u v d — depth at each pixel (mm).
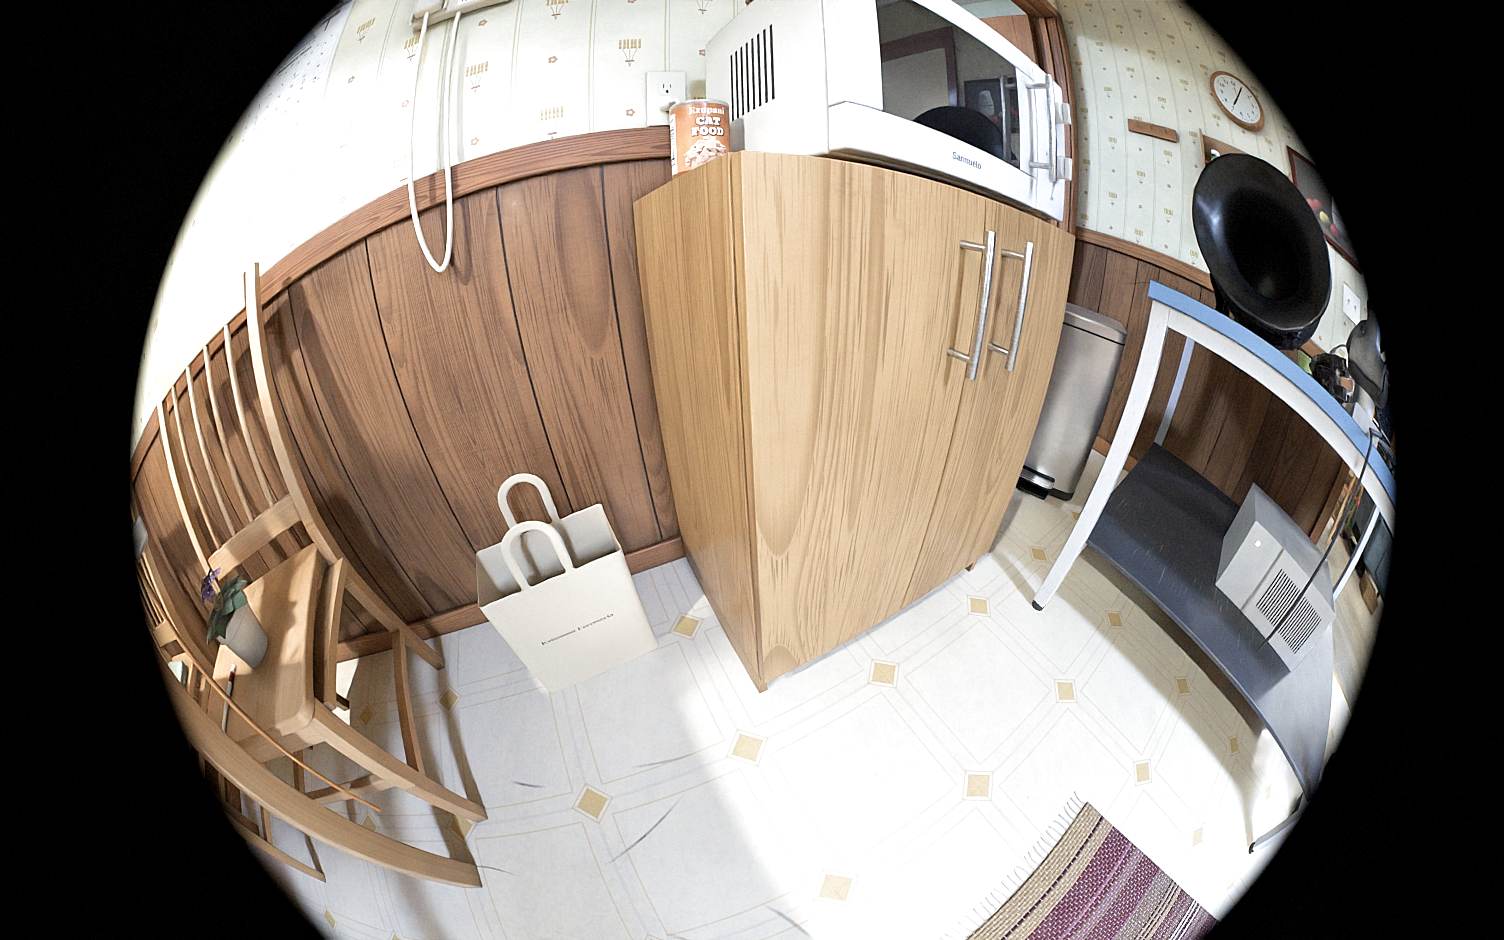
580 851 412
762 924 332
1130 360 1108
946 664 714
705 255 329
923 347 403
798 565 492
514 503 713
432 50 180
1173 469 857
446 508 635
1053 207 408
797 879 400
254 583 254
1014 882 313
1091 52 477
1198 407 856
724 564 606
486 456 638
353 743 219
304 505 328
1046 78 233
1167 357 938
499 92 315
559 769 536
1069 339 892
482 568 598
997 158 324
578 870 380
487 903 266
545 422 671
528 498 725
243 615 146
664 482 869
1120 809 341
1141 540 633
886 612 714
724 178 251
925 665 719
